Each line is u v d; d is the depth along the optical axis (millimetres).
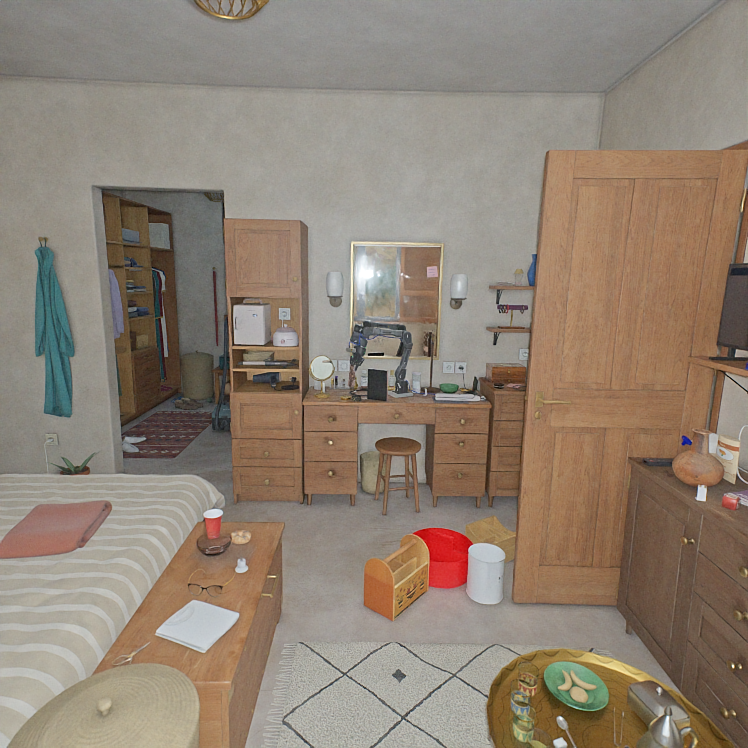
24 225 3550
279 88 3392
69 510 2093
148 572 1900
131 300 5429
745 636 1573
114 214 5012
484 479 3429
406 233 3572
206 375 6334
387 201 3531
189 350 6640
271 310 3654
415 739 1761
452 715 1860
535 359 2270
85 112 3420
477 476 3425
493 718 1373
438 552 2742
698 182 2144
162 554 2026
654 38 2669
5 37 2829
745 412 2114
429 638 2248
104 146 3458
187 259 6425
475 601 2507
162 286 6220
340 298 3640
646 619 2098
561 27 2547
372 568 2387
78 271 3609
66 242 3572
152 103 3411
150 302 5800
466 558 2609
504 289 3512
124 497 2387
